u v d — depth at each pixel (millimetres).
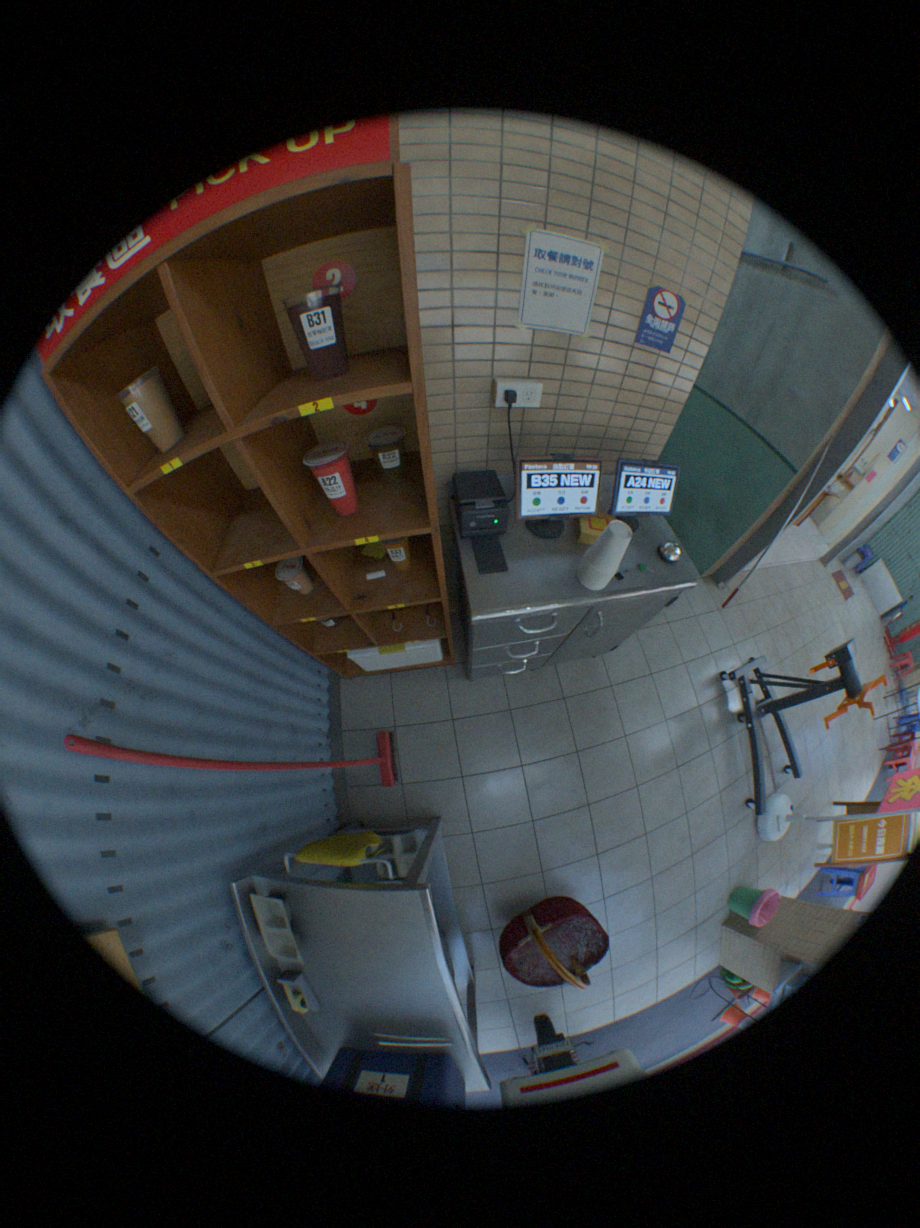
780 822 780
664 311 350
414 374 290
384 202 103
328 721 1292
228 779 537
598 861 988
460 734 1336
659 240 178
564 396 612
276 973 221
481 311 399
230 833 455
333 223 132
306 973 255
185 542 432
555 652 1150
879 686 1113
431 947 349
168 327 190
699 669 1462
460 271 310
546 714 1379
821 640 1503
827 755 986
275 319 301
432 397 585
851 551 1834
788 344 457
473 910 885
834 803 736
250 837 513
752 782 1061
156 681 396
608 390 590
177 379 300
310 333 249
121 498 297
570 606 718
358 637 1090
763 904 478
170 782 347
